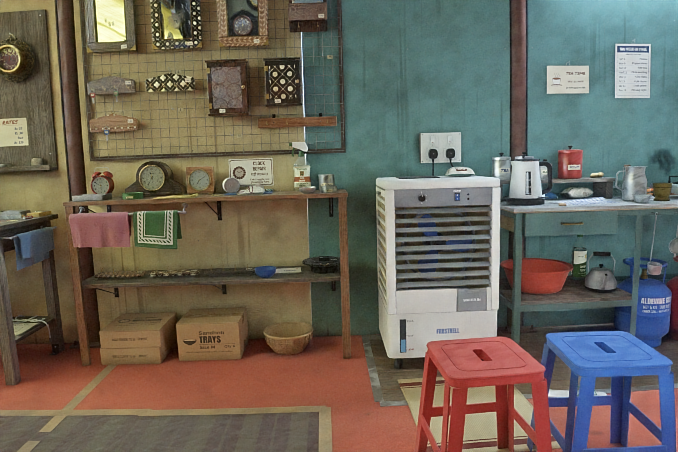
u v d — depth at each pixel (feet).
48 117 8.450
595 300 7.448
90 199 7.722
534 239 8.998
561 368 7.368
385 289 7.841
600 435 5.521
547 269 8.467
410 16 8.438
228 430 5.938
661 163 8.842
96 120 8.362
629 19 8.530
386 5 8.404
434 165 8.778
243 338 8.479
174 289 8.944
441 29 8.479
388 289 7.259
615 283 7.685
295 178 8.528
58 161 8.594
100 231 7.500
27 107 8.418
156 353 8.012
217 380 7.365
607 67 8.631
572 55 8.589
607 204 7.370
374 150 8.717
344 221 7.790
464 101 8.647
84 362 7.978
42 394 6.940
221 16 8.178
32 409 6.490
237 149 8.653
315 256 8.932
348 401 6.614
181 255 8.867
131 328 8.055
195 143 8.620
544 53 8.573
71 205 7.625
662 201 7.603
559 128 8.750
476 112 8.677
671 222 9.027
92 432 5.907
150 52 8.400
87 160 8.606
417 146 8.727
